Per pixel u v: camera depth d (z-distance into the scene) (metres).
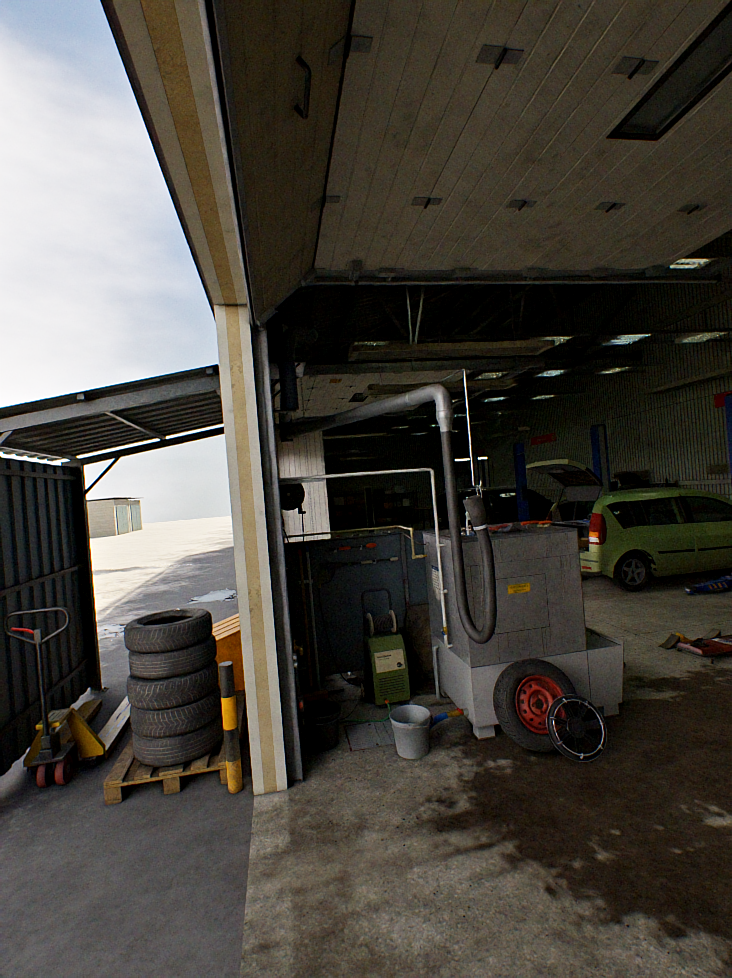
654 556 7.219
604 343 9.114
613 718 3.596
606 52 1.660
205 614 3.409
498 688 3.286
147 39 1.274
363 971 1.856
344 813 2.778
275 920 2.112
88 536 4.995
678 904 2.031
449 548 3.646
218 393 3.738
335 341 7.689
